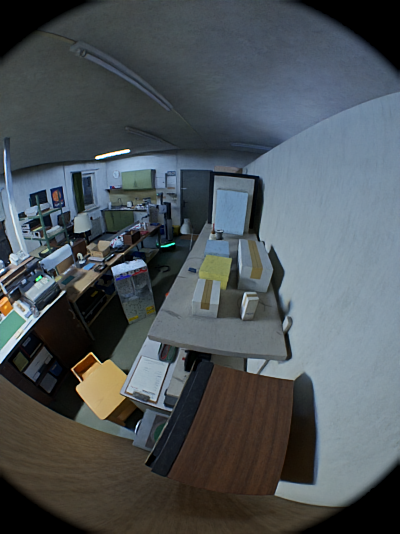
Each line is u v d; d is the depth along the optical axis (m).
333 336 0.177
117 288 2.103
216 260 0.521
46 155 1.943
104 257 2.290
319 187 0.250
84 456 0.131
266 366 0.427
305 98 0.645
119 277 1.998
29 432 0.078
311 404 0.165
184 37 0.269
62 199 3.476
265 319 0.380
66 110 0.768
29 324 0.997
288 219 0.436
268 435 0.127
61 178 3.236
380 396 0.056
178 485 0.148
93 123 1.310
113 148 3.139
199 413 0.163
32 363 0.993
